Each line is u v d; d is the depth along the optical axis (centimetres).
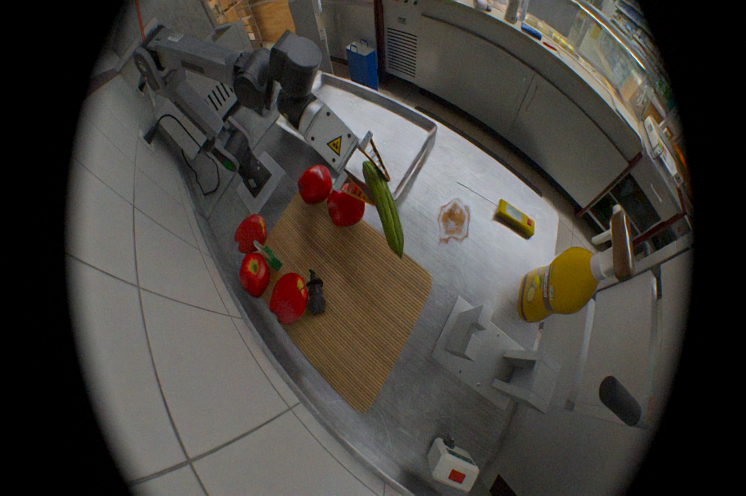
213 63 20.0
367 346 37.6
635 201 84.5
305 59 21.8
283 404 25.6
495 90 125.4
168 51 15.5
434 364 35.7
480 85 131.8
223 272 38.9
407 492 23.5
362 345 37.8
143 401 6.8
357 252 43.9
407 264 42.2
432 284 40.7
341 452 25.6
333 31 177.5
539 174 149.8
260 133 61.3
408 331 38.0
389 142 53.0
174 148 62.4
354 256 43.7
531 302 31.9
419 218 45.6
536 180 148.2
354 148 32.8
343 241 45.0
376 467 25.6
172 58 16.6
